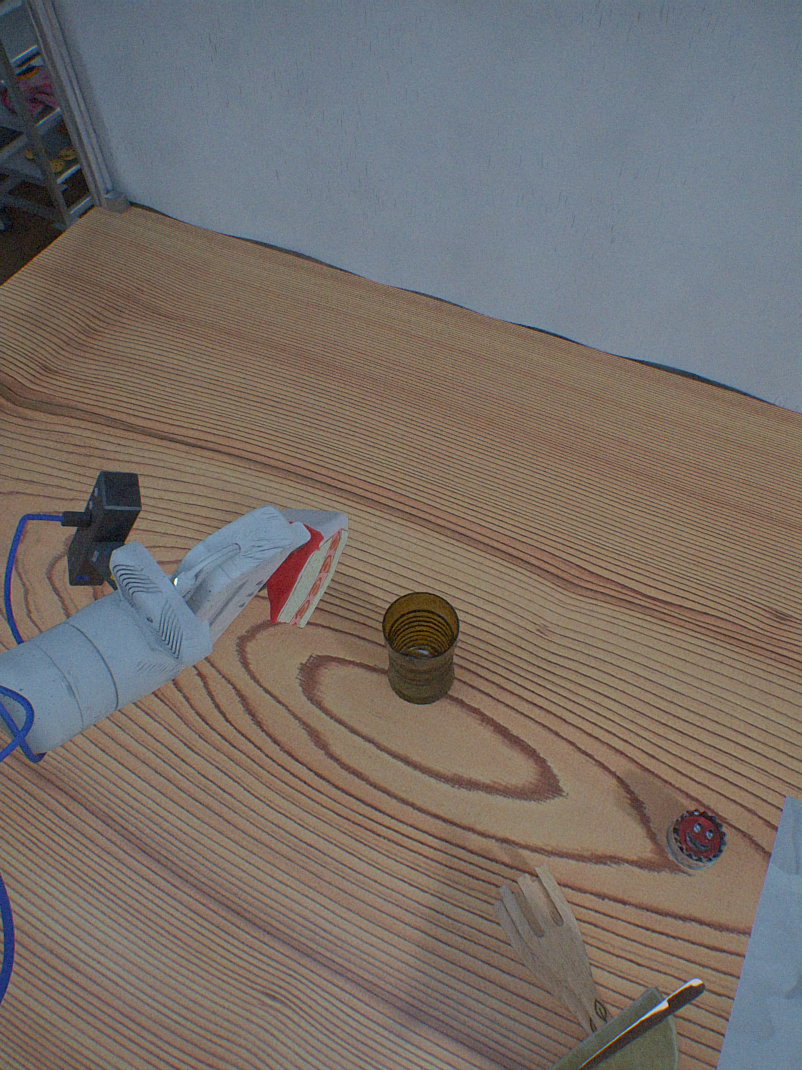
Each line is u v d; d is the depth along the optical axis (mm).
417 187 1168
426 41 1004
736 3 823
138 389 1215
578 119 989
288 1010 753
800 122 882
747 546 1020
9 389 1225
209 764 887
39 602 1011
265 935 789
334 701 923
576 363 1212
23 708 503
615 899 796
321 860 826
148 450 1146
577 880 807
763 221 980
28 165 2568
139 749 899
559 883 806
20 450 1155
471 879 811
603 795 853
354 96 1104
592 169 1028
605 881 805
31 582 1028
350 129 1147
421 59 1024
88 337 1284
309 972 770
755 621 960
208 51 1163
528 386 1189
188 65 1193
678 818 809
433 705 916
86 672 526
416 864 821
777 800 843
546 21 919
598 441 1125
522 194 1094
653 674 927
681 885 801
